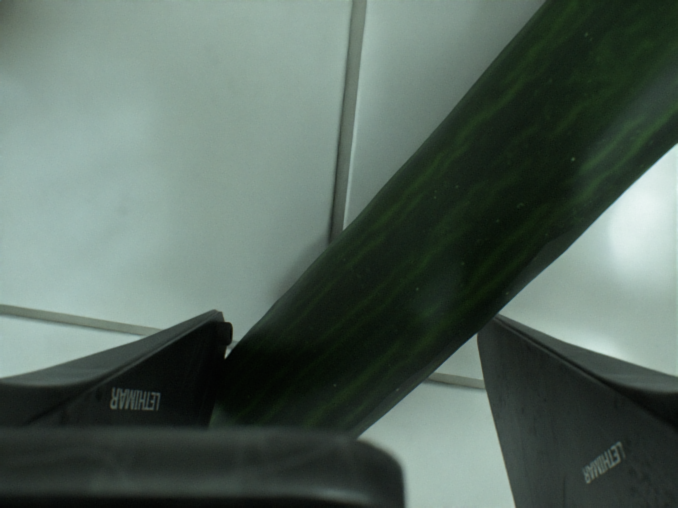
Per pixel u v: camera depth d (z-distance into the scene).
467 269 0.112
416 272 0.116
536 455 0.109
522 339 0.115
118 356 0.097
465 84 0.136
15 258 0.170
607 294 0.150
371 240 0.122
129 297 0.170
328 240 0.155
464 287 0.114
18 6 0.144
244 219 0.156
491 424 0.169
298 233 0.155
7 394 0.063
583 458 0.089
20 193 0.162
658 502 0.069
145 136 0.151
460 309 0.116
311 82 0.141
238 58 0.141
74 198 0.161
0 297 0.176
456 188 0.112
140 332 0.175
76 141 0.154
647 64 0.096
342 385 0.124
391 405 0.131
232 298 0.165
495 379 0.135
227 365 0.144
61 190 0.160
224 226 0.158
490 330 0.138
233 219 0.156
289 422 0.130
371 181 0.147
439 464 0.176
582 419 0.089
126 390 0.090
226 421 0.139
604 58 0.099
